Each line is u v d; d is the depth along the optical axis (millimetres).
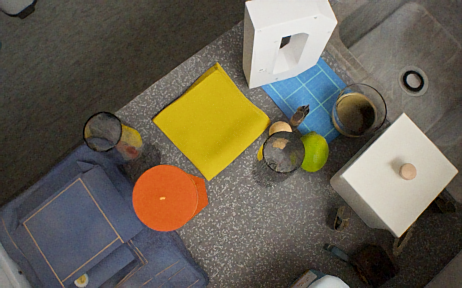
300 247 593
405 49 899
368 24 852
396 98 869
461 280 512
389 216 493
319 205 609
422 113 860
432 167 507
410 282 576
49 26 1699
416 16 922
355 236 596
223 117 640
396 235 490
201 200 607
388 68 888
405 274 579
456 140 631
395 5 882
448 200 606
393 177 505
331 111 642
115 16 1702
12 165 1542
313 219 603
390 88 875
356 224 600
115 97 1607
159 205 460
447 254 585
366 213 551
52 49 1669
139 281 537
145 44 1664
